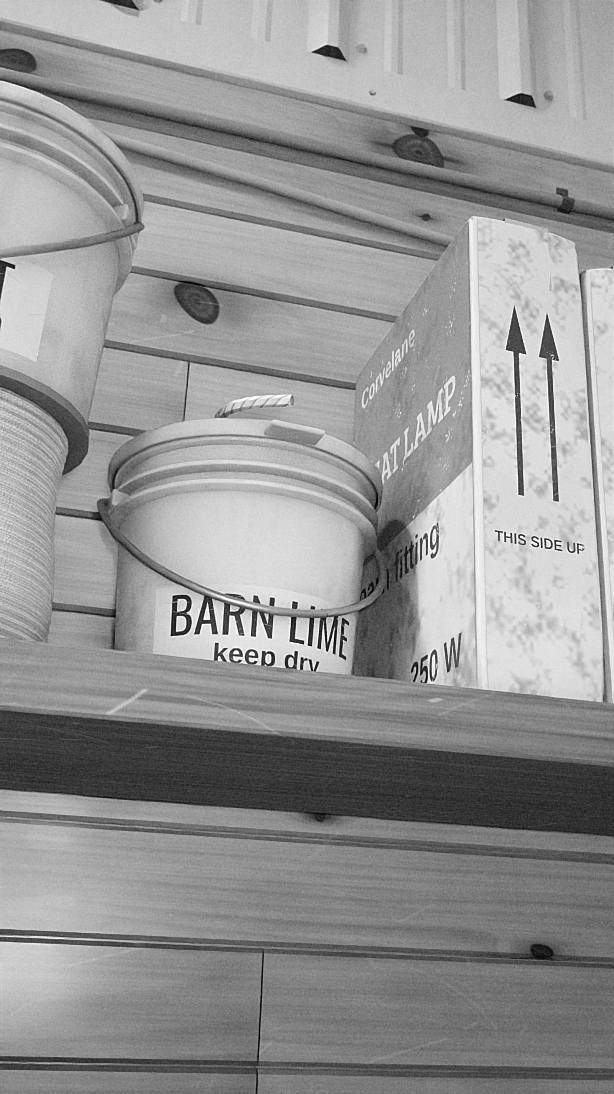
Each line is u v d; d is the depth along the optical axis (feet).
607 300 2.556
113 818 2.802
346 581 2.459
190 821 2.851
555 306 2.504
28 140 2.214
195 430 2.393
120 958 2.692
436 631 2.367
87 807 2.794
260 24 3.855
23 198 2.194
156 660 1.902
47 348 2.167
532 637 2.185
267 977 2.768
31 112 2.233
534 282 2.510
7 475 2.072
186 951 2.738
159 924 2.743
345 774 2.270
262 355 3.404
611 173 4.089
